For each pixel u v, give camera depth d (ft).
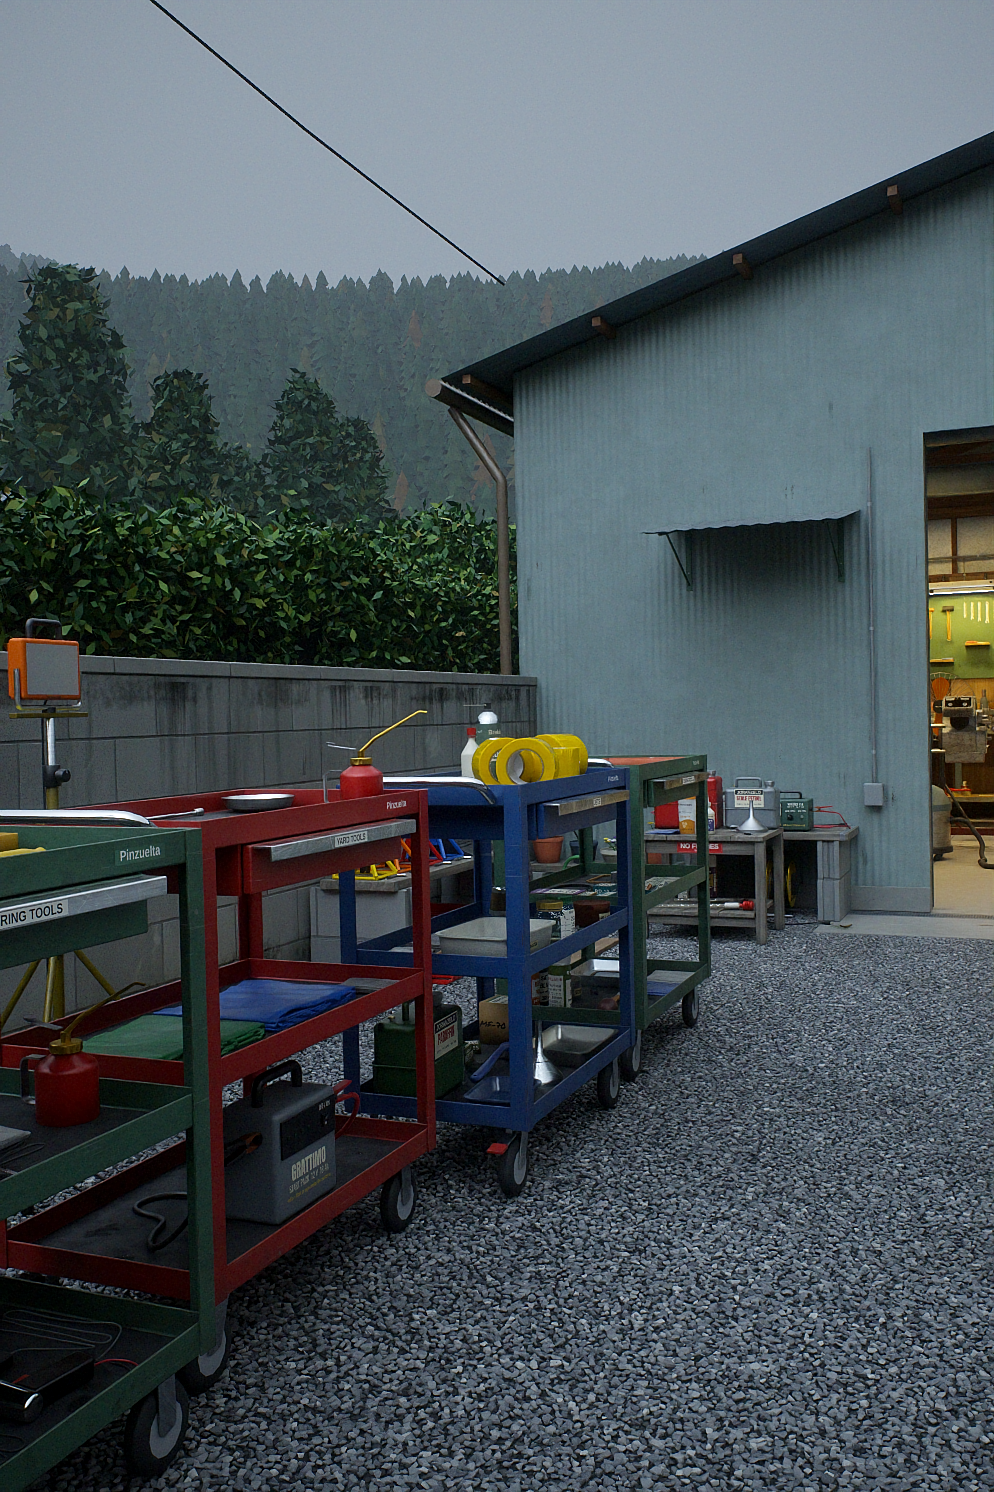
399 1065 9.398
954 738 30.045
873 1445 5.950
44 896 4.927
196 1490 5.736
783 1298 7.437
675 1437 6.037
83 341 148.723
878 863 21.263
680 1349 6.875
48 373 144.072
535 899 12.045
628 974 11.179
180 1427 5.925
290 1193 7.386
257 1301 7.583
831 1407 6.293
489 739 10.208
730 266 21.502
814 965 16.931
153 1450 5.747
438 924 10.865
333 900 15.934
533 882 13.042
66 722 12.245
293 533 25.925
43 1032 7.266
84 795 12.459
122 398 148.437
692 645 22.337
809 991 15.418
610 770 10.698
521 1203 9.002
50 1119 5.841
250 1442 6.067
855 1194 9.001
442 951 9.276
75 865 5.171
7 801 11.540
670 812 19.836
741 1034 13.460
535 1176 9.489
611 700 22.914
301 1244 8.354
